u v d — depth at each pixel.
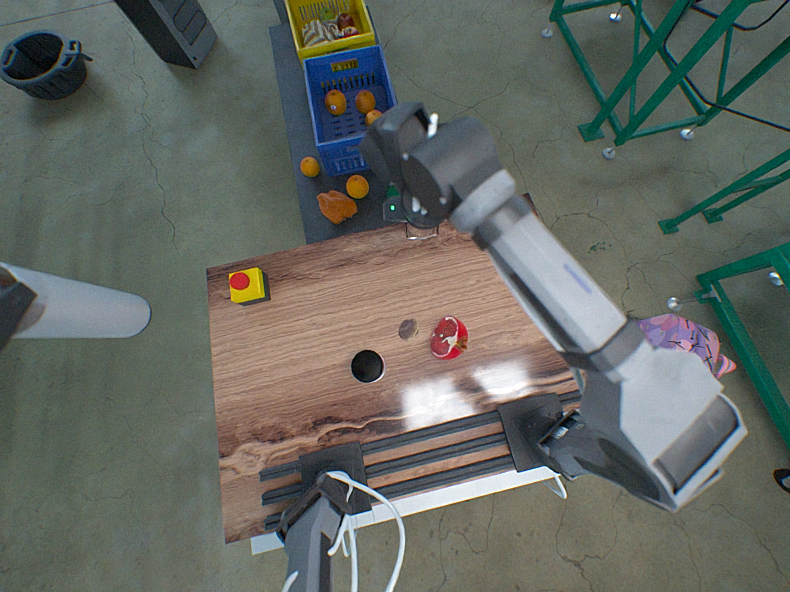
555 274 0.217
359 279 0.731
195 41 1.931
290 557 0.385
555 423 0.525
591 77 1.689
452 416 0.642
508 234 0.220
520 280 0.226
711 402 0.218
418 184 0.241
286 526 0.446
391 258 0.741
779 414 1.190
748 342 1.259
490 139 0.221
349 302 0.717
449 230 0.755
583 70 1.722
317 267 0.743
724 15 1.054
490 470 0.594
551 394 0.621
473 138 0.216
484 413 0.635
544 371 0.658
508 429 0.607
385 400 0.656
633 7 1.826
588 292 0.216
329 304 0.717
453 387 0.657
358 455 0.605
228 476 0.629
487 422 0.617
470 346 0.679
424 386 0.660
